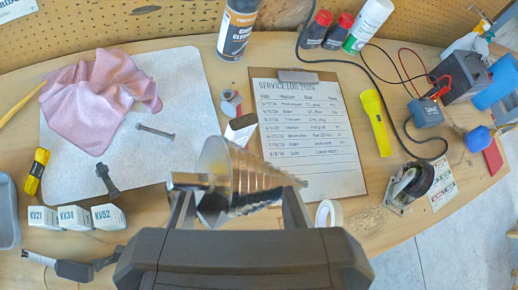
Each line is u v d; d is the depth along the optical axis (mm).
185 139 517
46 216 325
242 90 593
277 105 596
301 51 681
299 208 157
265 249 109
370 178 595
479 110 856
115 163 465
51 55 498
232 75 601
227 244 111
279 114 589
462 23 781
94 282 380
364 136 633
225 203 151
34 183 387
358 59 730
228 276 98
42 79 475
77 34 482
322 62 686
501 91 722
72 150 447
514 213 2016
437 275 1515
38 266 351
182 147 510
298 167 555
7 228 349
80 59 521
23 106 444
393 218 574
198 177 164
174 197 414
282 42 677
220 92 578
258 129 565
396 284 1426
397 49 811
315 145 584
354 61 722
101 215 347
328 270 101
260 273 100
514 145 2450
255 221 499
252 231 119
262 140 557
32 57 469
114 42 557
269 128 571
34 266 348
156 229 115
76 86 459
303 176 551
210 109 553
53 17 405
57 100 458
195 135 525
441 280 1509
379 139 616
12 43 396
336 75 677
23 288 320
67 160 438
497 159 776
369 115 641
